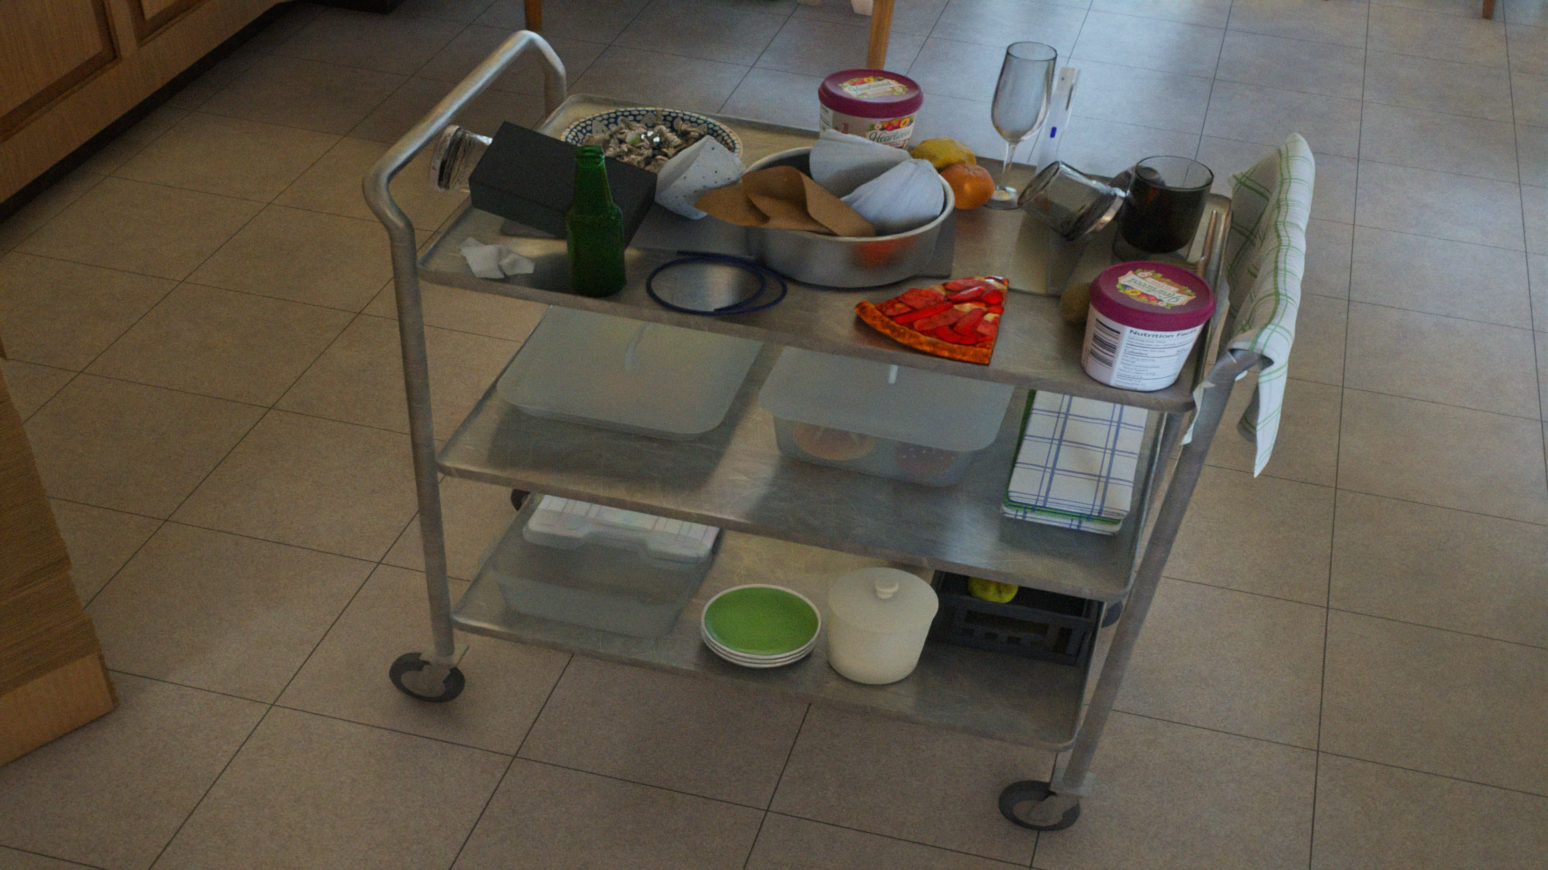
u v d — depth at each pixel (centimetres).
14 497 200.2
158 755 227.6
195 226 333.1
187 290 315.4
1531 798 235.7
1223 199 201.4
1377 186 374.5
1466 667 255.6
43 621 214.3
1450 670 254.9
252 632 246.7
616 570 232.3
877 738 237.5
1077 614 229.5
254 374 296.0
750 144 206.3
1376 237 356.6
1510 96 415.0
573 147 178.0
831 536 195.1
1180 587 266.1
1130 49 423.9
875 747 236.1
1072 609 230.2
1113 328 164.8
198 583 254.1
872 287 182.4
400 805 223.3
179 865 213.8
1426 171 381.4
